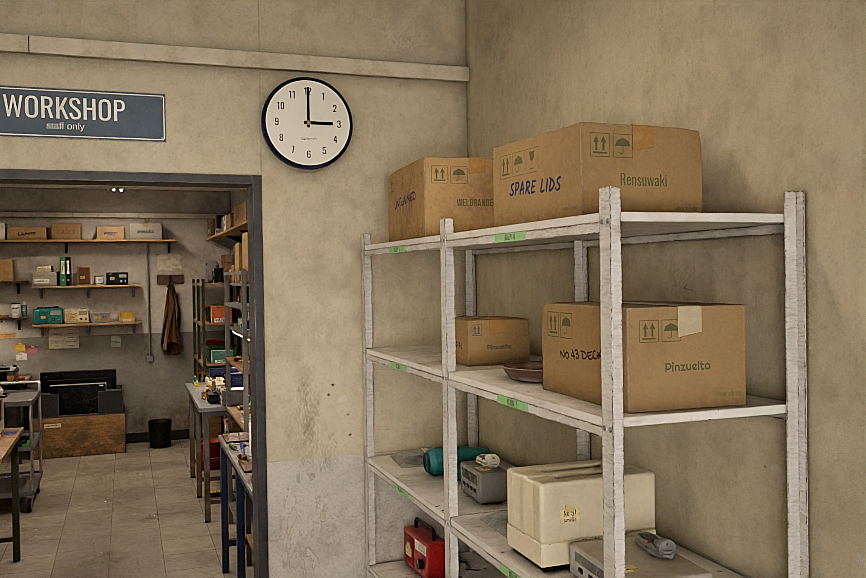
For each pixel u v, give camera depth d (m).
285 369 2.787
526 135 2.557
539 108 2.474
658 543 1.589
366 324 2.827
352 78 2.857
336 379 2.844
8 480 7.057
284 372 2.786
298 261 2.799
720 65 1.723
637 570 1.528
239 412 5.945
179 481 7.565
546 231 1.595
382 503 2.900
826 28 1.463
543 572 1.713
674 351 1.476
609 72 2.116
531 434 2.562
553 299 2.415
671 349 1.475
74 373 8.839
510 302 2.685
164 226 9.461
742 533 1.687
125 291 9.328
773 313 1.595
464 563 2.834
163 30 2.653
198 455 6.980
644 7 1.969
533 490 1.730
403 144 2.918
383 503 2.901
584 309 1.592
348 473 2.859
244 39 2.737
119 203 9.303
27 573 5.250
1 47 2.475
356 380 2.867
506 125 2.689
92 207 9.211
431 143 2.952
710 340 1.498
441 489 2.386
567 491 1.719
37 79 2.534
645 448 1.998
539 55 2.468
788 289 1.520
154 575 5.180
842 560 1.451
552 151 1.668
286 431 2.789
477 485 2.219
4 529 6.187
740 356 1.517
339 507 2.850
